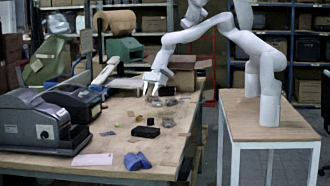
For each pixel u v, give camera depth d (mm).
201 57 5394
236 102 2069
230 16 1893
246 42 1738
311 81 5113
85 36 2547
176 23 5550
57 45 4876
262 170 3250
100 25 2766
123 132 1678
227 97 2181
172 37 1896
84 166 1322
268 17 5365
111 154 1426
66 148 1397
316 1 5004
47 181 2580
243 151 3692
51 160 1371
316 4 4750
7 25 10283
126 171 1286
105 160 1372
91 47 2671
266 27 5225
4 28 10319
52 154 1403
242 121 1737
